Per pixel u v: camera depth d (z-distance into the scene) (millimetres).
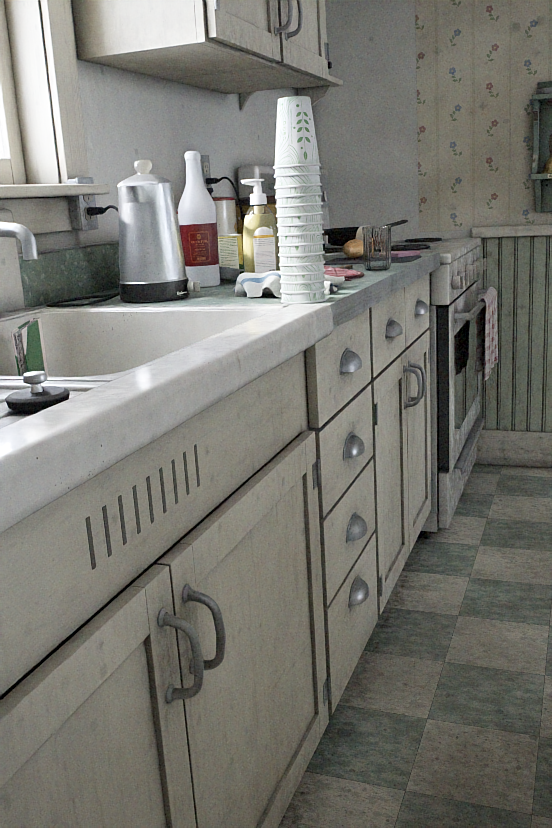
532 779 1528
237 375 969
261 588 1204
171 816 936
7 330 1397
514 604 2178
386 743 1658
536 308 3070
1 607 671
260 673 1213
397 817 1457
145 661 882
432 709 1758
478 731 1676
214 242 1742
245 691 1159
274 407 1259
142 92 1981
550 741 1631
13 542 683
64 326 1471
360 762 1607
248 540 1149
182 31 1628
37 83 1637
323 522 1464
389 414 1974
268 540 1224
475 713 1735
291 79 2213
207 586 1025
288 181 1338
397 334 1881
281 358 1109
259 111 2689
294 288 1382
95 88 1791
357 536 1618
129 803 859
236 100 2510
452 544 2572
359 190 3193
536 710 1731
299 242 1359
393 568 2048
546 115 2880
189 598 943
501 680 1846
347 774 1575
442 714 1739
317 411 1410
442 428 2504
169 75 2015
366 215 3210
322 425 1464
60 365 1485
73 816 761
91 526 793
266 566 1220
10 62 1639
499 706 1753
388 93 3059
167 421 808
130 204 1505
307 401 1417
